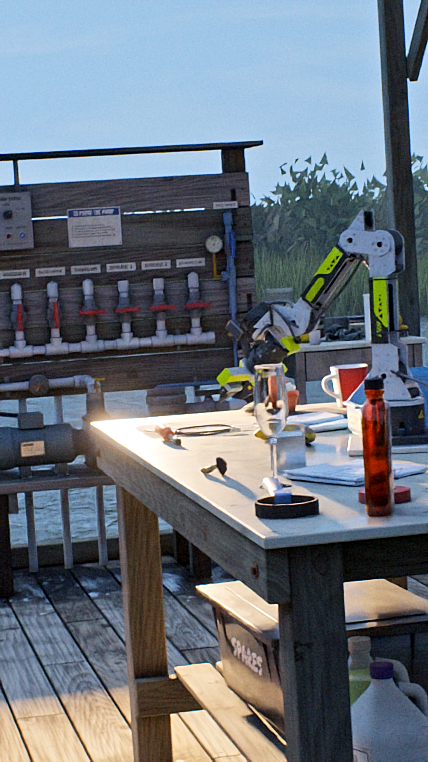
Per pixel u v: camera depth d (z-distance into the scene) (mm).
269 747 3655
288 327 3666
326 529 2712
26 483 6636
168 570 6992
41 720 4945
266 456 3594
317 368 6777
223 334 7193
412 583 6469
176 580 6785
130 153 7040
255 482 3245
